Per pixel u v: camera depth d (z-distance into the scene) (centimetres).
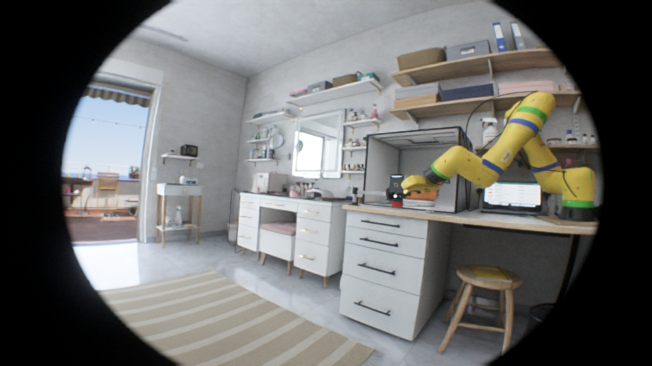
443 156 87.8
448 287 152.2
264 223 214.9
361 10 177.9
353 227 124.2
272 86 286.3
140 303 114.9
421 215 100.3
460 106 139.9
